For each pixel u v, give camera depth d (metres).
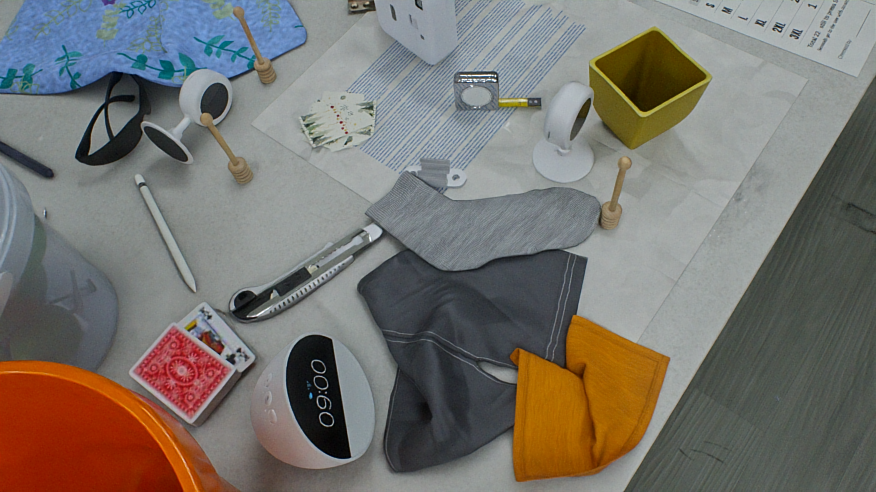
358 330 0.627
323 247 0.673
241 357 0.615
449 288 0.620
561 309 0.616
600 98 0.661
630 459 0.552
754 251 0.629
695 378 1.327
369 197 0.695
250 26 0.822
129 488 0.514
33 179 0.747
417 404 0.585
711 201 0.658
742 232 0.640
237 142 0.746
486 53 0.775
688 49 0.751
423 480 0.558
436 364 0.570
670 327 0.602
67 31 0.847
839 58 0.727
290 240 0.680
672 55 0.650
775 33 0.752
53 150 0.764
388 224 0.662
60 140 0.770
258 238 0.684
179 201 0.715
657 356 0.589
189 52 0.795
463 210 0.665
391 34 0.788
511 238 0.645
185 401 0.592
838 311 1.365
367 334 0.624
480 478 0.555
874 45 0.732
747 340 1.353
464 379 0.585
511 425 0.563
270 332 0.634
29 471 0.432
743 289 0.613
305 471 0.570
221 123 0.761
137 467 0.487
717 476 1.238
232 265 0.672
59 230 0.711
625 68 0.679
